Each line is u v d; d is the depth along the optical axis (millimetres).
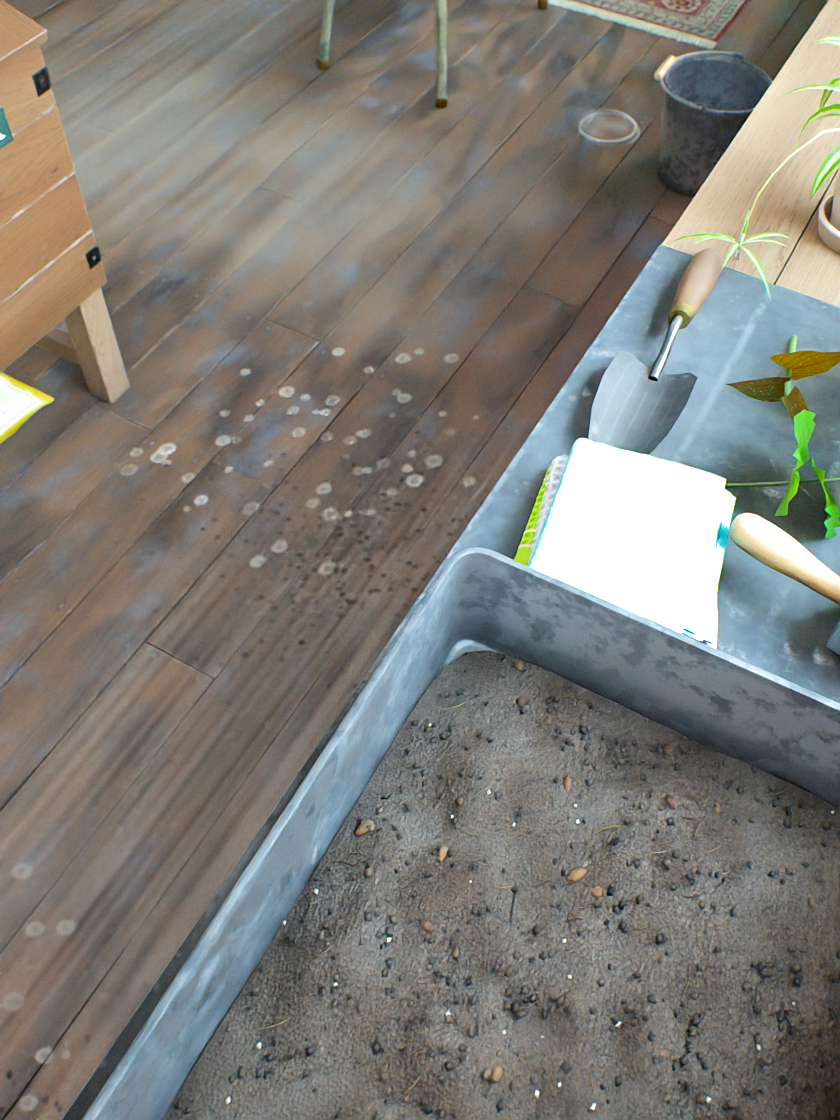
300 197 2507
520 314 2270
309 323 2237
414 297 2296
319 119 2713
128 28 2972
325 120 2711
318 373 2145
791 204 1062
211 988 542
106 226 2423
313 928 605
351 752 609
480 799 650
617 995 586
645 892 621
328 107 2748
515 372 2160
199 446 2016
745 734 659
